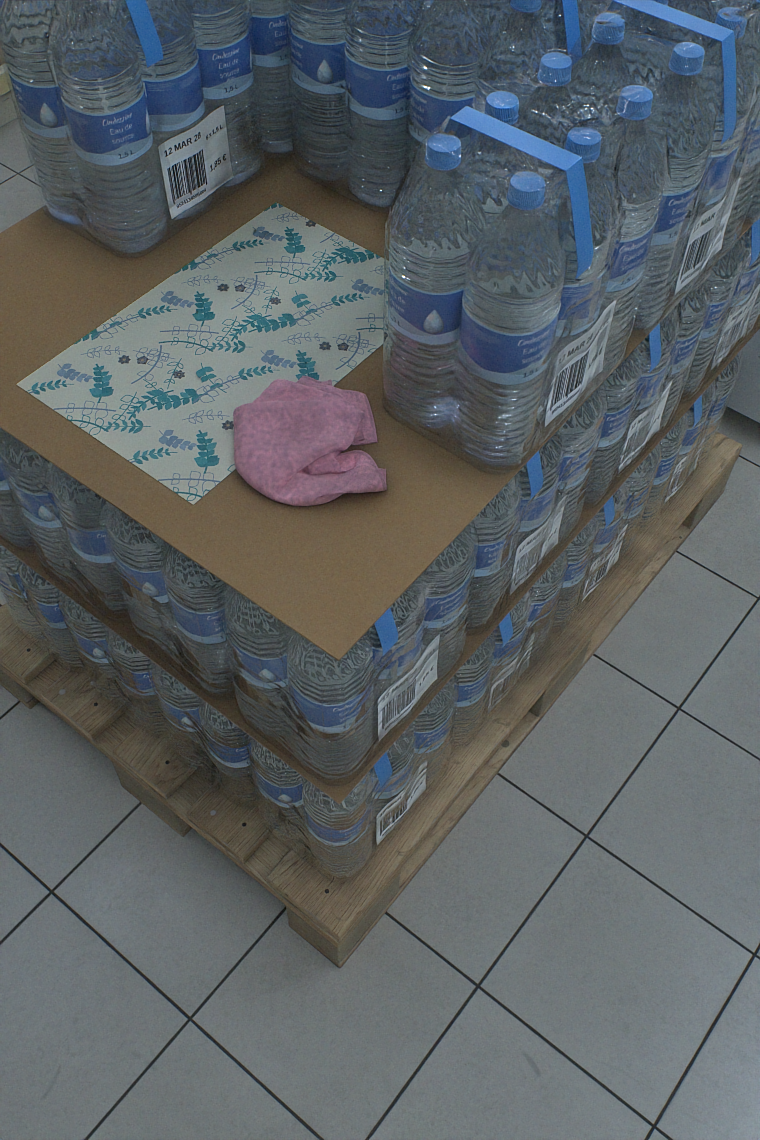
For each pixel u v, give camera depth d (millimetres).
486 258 957
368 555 1083
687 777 1810
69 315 1286
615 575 1875
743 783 1805
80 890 1684
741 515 2144
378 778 1378
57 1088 1518
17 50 1199
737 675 1927
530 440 1138
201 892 1684
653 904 1682
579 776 1808
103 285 1319
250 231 1383
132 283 1322
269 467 1115
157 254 1355
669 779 1807
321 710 1145
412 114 1270
